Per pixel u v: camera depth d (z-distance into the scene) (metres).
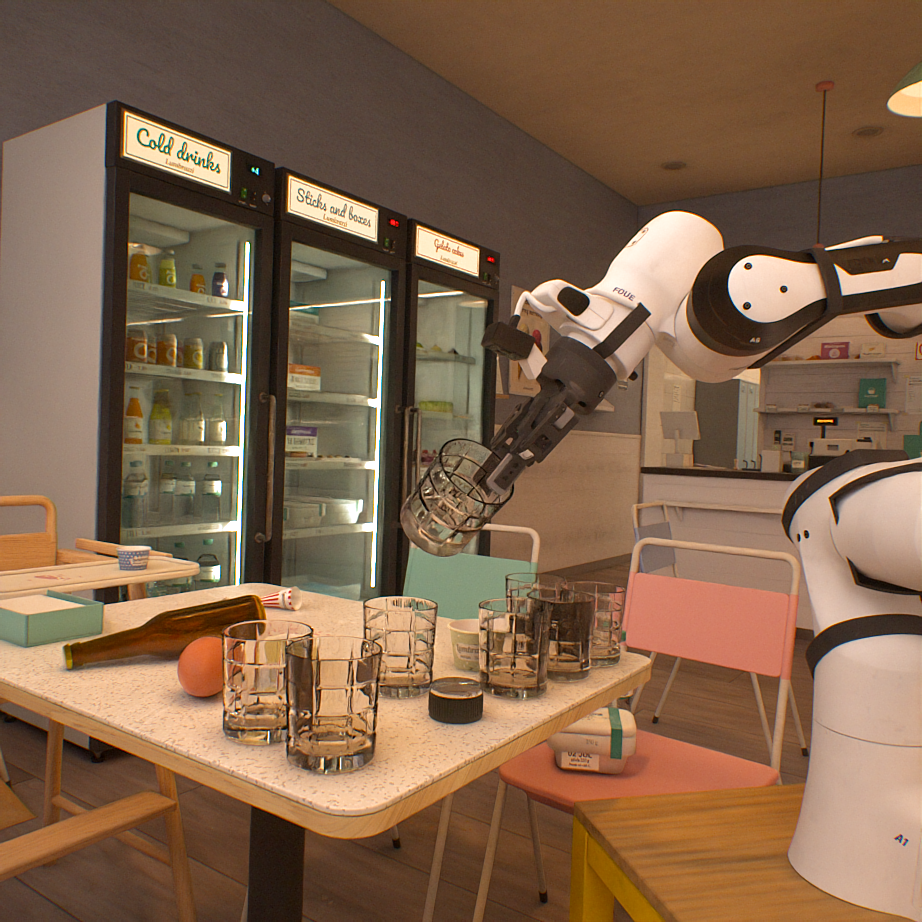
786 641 1.488
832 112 5.123
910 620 0.734
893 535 0.668
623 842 0.807
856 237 6.210
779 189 6.539
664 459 8.017
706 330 0.740
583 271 6.427
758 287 0.715
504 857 2.009
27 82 2.866
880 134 5.443
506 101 5.131
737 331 0.725
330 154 4.097
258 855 1.043
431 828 2.145
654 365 7.575
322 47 4.023
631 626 1.687
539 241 5.843
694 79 4.736
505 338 0.798
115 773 2.422
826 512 0.761
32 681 0.886
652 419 7.588
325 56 4.042
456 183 4.988
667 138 5.644
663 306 0.820
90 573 1.404
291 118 3.876
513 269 5.569
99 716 0.786
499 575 1.838
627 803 0.896
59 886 1.812
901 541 0.661
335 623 1.216
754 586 4.623
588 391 0.806
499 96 5.061
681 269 0.815
